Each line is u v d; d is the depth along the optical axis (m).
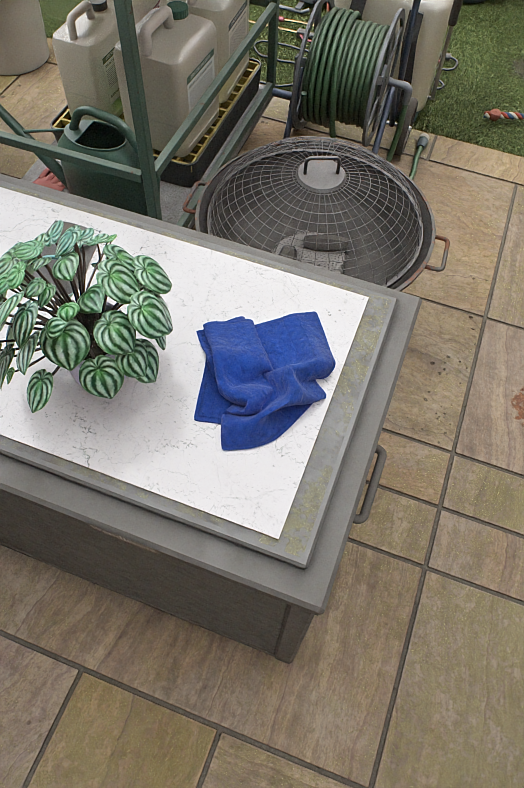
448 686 1.247
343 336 0.981
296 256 1.539
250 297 1.017
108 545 0.981
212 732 1.192
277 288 1.028
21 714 1.199
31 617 1.292
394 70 1.878
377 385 0.960
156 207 1.448
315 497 0.844
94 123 1.530
